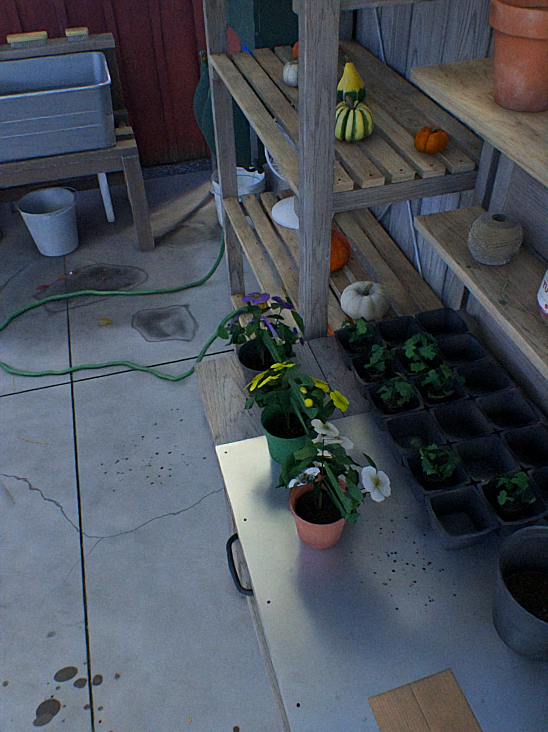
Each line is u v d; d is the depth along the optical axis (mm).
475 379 1305
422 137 1364
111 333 2903
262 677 1770
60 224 3272
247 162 2739
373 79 1738
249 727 1678
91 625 1895
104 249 3431
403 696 871
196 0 3579
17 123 2852
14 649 1849
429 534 1060
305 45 1064
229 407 1290
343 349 1325
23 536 2129
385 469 1162
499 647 920
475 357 1341
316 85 1112
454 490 1057
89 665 1816
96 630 1884
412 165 1375
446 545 1024
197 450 2379
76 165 3038
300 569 1020
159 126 4000
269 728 1675
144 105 3894
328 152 1201
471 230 1139
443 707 859
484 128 911
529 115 922
